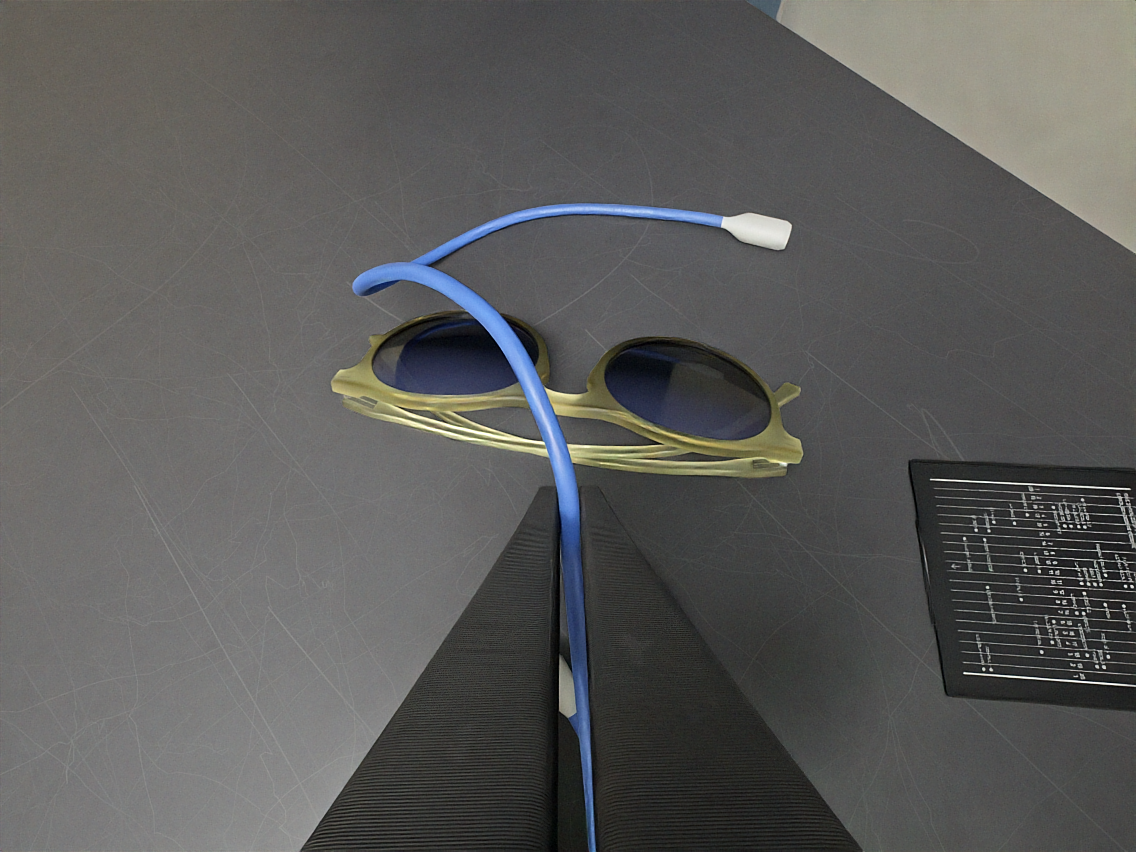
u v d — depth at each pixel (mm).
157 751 170
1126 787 155
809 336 210
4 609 188
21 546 196
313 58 280
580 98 261
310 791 164
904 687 167
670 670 76
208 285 233
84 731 173
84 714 175
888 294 215
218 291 231
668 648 79
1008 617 171
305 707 173
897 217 228
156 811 165
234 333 223
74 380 219
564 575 123
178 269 236
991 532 180
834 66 260
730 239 228
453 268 229
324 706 173
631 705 71
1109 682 163
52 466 206
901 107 249
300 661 178
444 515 192
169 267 237
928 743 161
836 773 160
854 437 195
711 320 215
